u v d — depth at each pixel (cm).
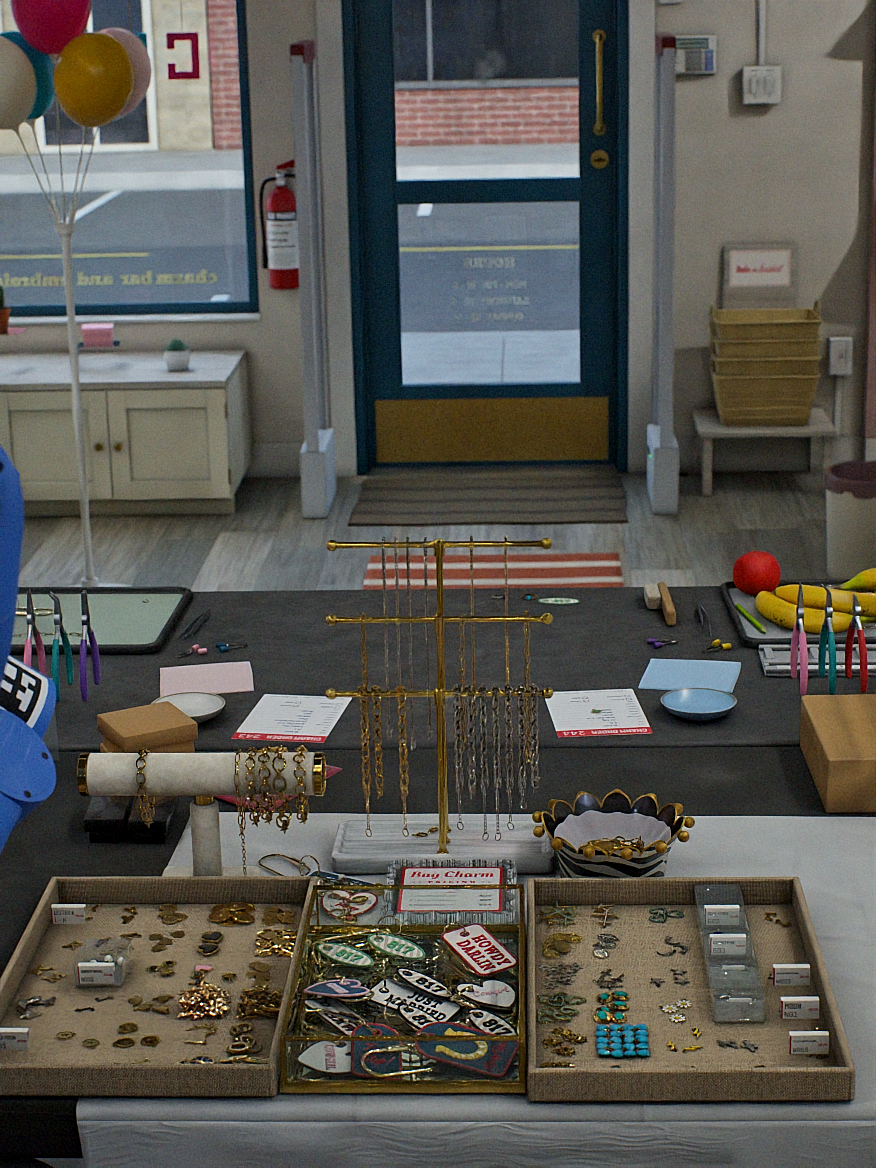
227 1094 161.7
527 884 191.8
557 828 199.9
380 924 185.2
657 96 674.2
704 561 627.1
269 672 259.0
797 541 645.9
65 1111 161.9
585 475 732.7
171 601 287.0
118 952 185.5
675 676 254.0
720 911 186.3
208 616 281.4
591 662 259.9
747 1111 159.6
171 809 211.7
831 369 718.3
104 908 194.5
